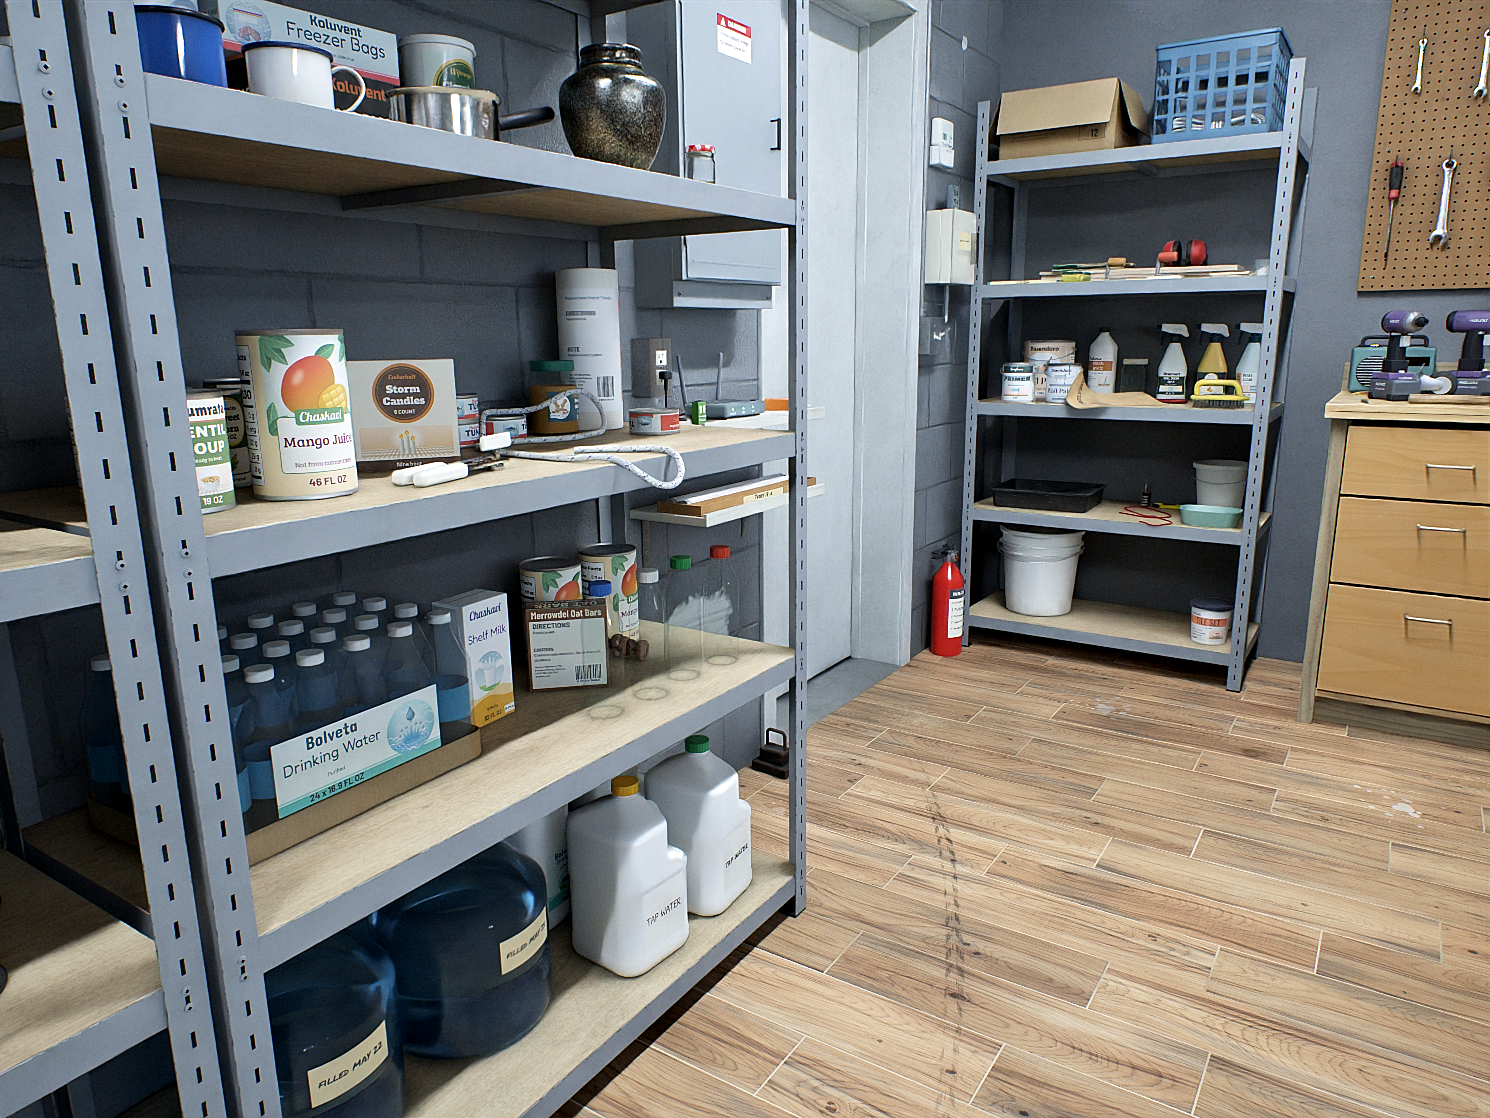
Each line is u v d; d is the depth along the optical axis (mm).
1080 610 3562
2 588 762
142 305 820
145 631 851
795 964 1785
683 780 1744
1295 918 1908
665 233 1827
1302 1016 1637
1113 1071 1521
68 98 759
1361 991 1697
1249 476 2949
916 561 3385
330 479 1079
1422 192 2910
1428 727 2721
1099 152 3007
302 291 1429
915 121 2976
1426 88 2860
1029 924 1897
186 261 1291
